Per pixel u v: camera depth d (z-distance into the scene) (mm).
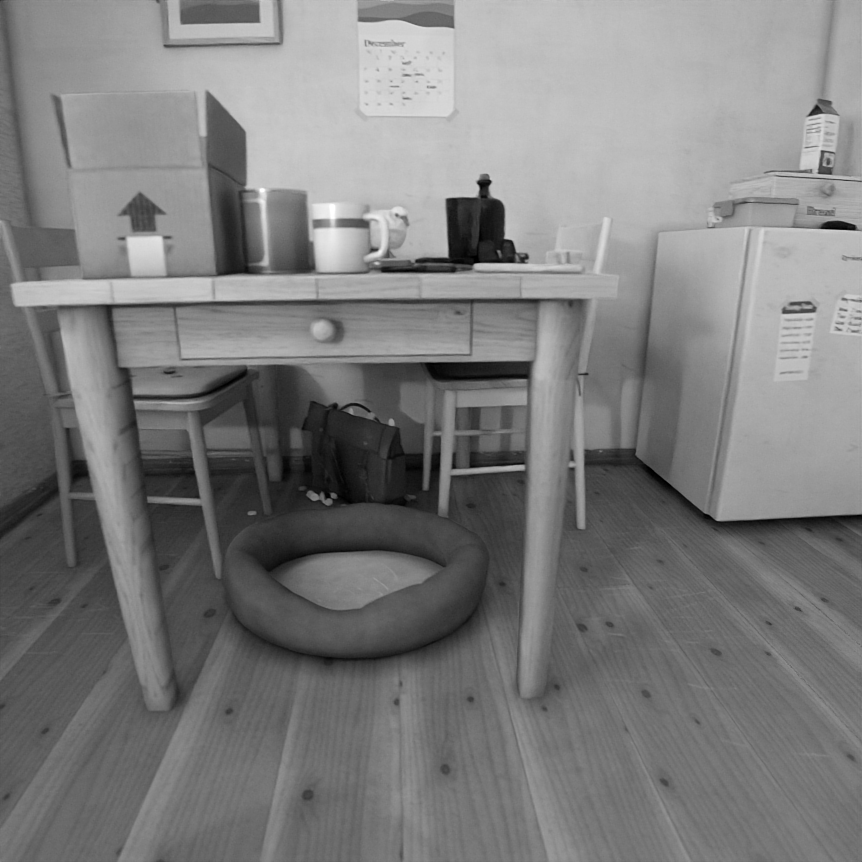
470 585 1140
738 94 1784
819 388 1470
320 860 714
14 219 1677
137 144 702
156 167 715
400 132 1764
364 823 767
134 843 726
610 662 1087
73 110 678
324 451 1846
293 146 1756
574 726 935
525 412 2069
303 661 1094
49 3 1582
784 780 815
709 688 1011
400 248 1871
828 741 881
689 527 1633
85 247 733
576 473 1581
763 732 907
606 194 1858
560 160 1817
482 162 1806
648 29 1712
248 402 1598
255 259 812
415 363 1990
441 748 894
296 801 799
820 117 1587
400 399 2025
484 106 1755
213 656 1103
